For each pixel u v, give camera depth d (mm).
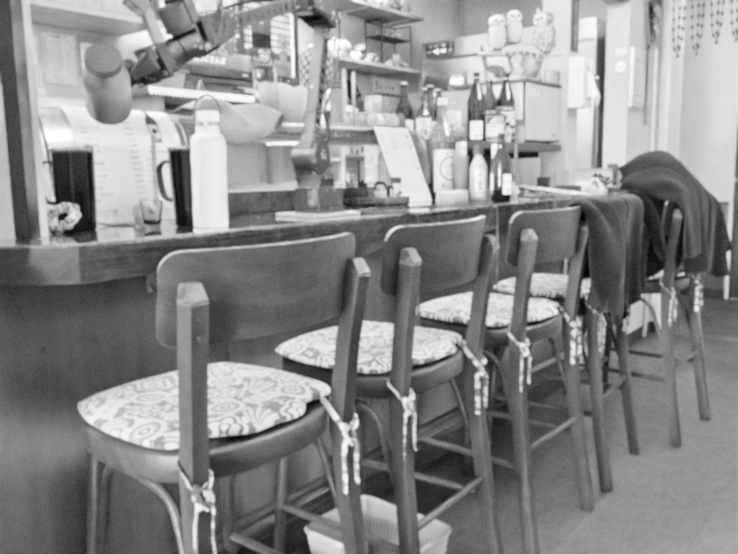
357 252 2081
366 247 2058
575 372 2183
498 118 2900
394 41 4749
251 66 3611
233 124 2090
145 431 1142
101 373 1505
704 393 2991
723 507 2242
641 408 3179
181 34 1431
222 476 1140
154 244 1333
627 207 2327
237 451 1147
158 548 1656
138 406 1242
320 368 1594
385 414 2338
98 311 1489
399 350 1465
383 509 1933
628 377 2627
